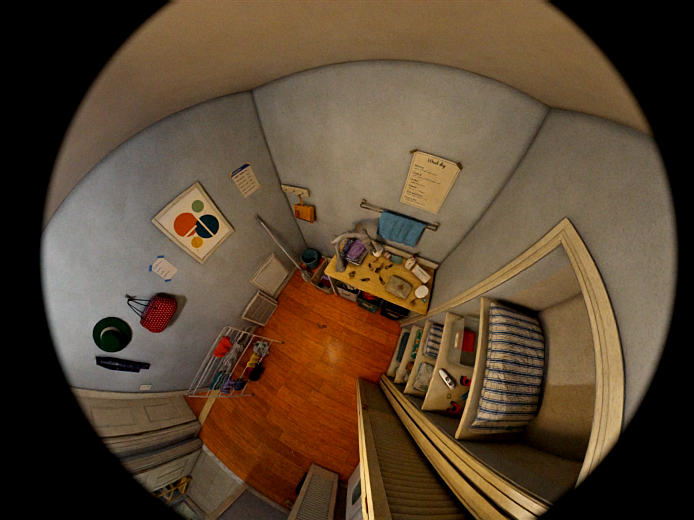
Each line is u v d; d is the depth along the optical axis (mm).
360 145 851
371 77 489
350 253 1450
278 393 1365
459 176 730
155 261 547
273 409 1227
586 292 128
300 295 2195
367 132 763
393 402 878
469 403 344
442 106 487
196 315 939
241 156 930
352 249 1476
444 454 242
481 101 378
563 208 235
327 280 2271
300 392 1406
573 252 187
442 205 937
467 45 133
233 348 1094
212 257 1019
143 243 446
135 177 290
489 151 535
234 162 901
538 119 273
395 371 1466
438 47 194
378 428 512
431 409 559
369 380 1529
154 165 374
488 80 286
